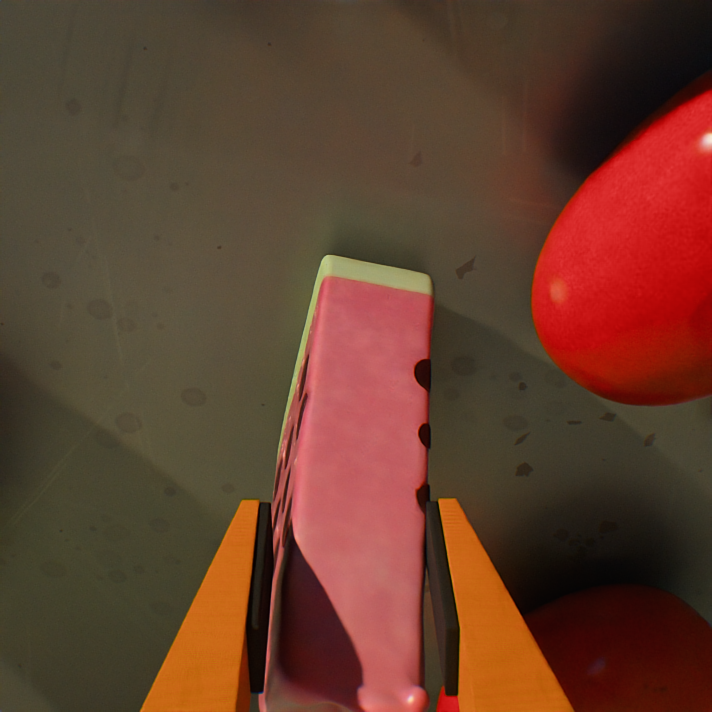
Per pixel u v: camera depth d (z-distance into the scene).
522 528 0.270
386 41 0.206
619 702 0.245
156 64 0.213
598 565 0.274
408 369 0.205
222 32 0.208
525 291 0.233
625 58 0.203
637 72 0.204
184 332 0.248
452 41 0.205
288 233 0.231
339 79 0.211
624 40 0.201
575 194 0.200
